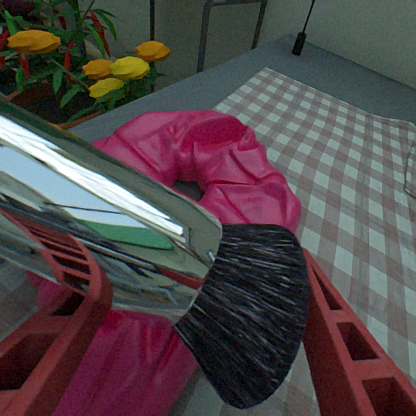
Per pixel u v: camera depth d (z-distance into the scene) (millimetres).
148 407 59
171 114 156
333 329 53
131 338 63
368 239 143
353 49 452
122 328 64
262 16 466
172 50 684
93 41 857
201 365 50
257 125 205
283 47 407
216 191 111
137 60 281
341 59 445
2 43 310
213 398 78
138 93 309
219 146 159
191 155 129
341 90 323
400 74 430
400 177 201
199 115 160
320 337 55
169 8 629
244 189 113
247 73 285
